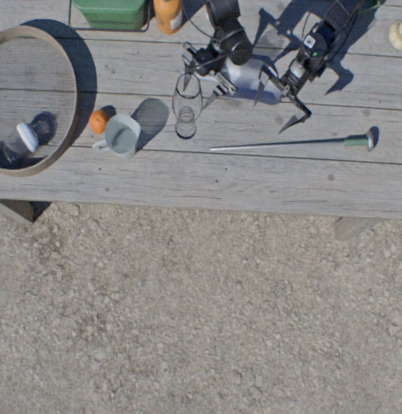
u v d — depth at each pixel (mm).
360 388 2809
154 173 2084
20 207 2668
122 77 2119
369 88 2113
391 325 2839
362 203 2071
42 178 2083
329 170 2083
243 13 2142
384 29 2136
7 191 2078
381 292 2855
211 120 2102
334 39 1900
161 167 2086
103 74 2120
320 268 2868
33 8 2147
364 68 2121
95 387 2813
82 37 2135
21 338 2837
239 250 2878
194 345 2833
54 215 2897
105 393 2810
